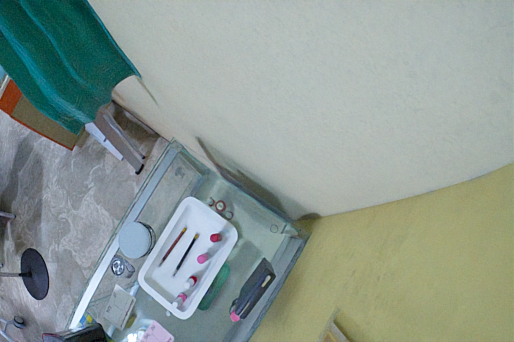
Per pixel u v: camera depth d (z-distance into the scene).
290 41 0.175
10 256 1.547
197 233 0.651
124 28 0.347
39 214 1.627
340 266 0.342
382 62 0.139
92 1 0.320
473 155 0.141
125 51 0.451
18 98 1.034
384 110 0.173
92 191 1.657
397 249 0.224
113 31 0.389
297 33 0.164
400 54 0.125
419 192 0.233
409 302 0.161
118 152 1.440
